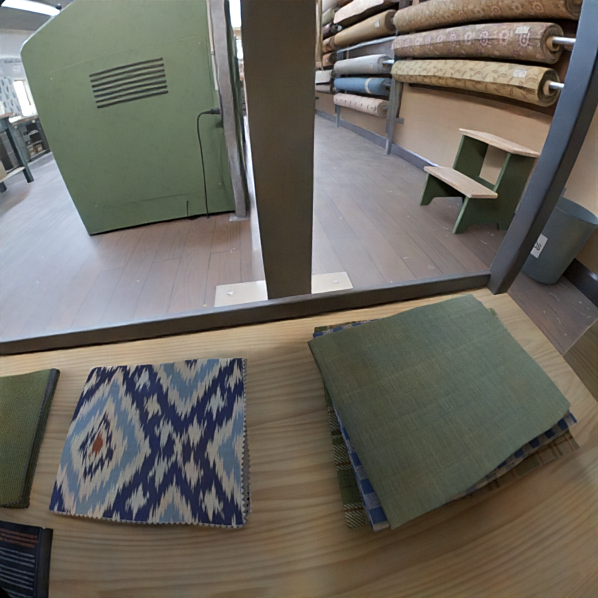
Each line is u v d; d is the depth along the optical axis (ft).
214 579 0.605
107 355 1.229
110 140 3.019
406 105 6.365
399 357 1.053
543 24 1.961
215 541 0.696
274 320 1.438
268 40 0.885
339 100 9.336
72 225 4.305
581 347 1.339
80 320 2.510
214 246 3.544
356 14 6.376
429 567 0.625
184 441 0.923
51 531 0.595
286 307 1.387
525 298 2.826
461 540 0.676
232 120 3.145
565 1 1.525
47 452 0.824
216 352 1.277
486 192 3.478
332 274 3.035
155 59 2.504
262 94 1.042
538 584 0.505
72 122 2.674
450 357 1.050
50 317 2.524
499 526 0.687
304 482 0.859
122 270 3.173
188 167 3.608
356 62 7.211
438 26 3.889
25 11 7.282
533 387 0.915
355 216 4.207
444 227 4.050
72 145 2.873
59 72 2.188
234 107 3.195
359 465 0.798
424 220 4.198
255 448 0.949
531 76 2.407
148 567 0.601
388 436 0.828
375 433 0.839
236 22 22.771
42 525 0.610
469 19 3.078
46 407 0.960
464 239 3.796
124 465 0.826
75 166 3.078
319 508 0.792
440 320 1.200
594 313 2.620
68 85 2.343
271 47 0.907
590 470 0.757
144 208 3.851
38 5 7.177
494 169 4.190
